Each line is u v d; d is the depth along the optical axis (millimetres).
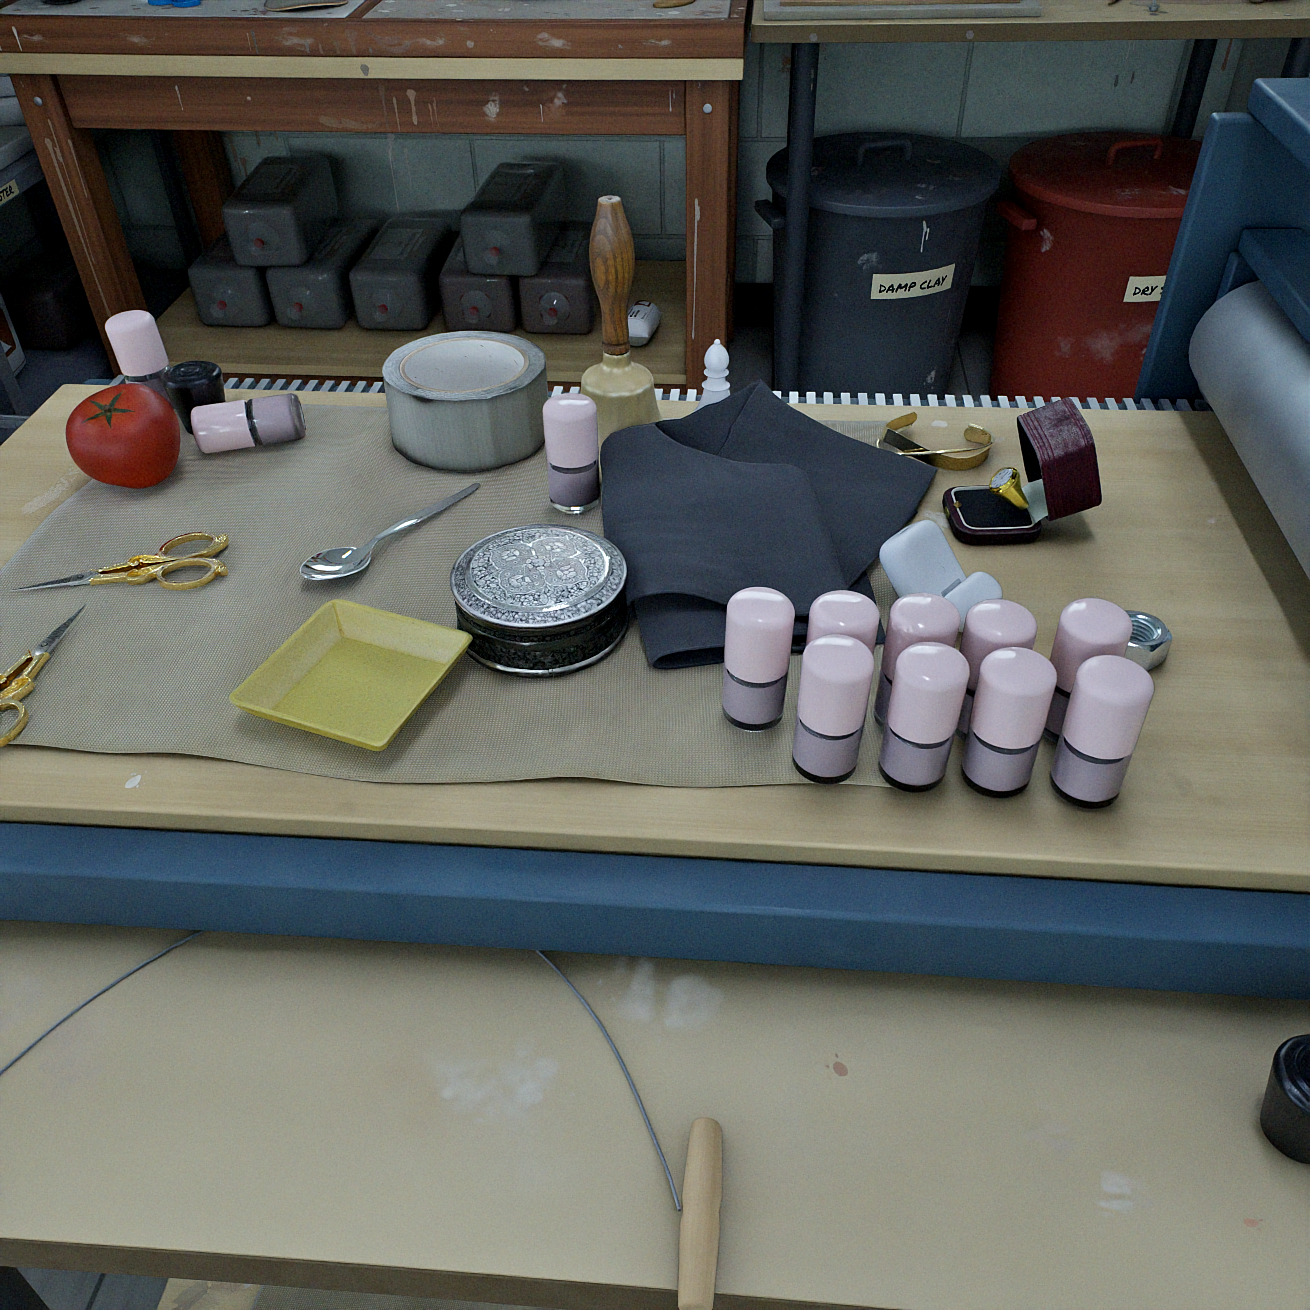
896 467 723
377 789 536
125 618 637
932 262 2054
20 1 1935
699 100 1853
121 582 661
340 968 534
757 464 696
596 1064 495
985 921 486
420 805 528
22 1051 505
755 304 2651
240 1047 505
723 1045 500
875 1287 426
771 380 2482
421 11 1848
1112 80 2312
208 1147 471
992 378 2352
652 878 506
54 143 1988
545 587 581
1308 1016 507
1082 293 2065
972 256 2124
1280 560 658
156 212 2649
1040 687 482
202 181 2502
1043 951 492
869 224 1998
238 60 1859
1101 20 1706
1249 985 494
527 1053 499
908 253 2030
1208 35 1704
